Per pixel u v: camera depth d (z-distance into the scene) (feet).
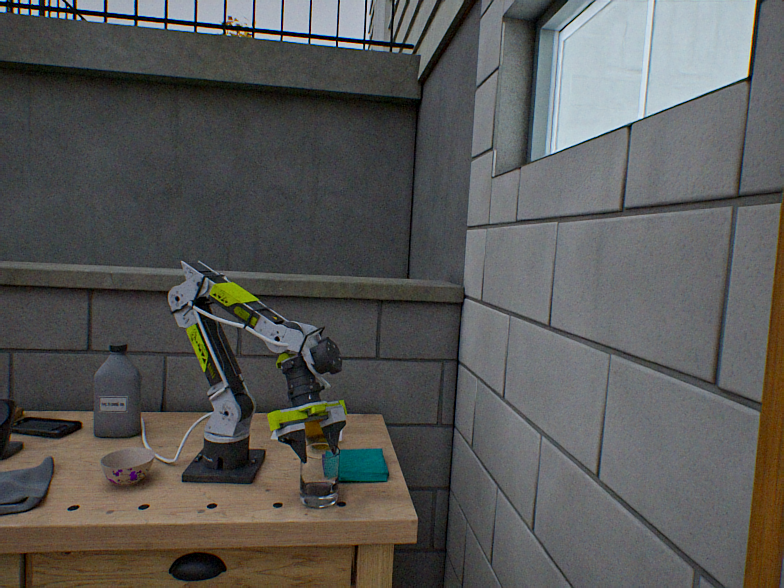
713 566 1.765
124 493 3.168
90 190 7.584
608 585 2.383
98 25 7.078
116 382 3.969
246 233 7.925
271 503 3.140
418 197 7.751
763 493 1.307
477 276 4.574
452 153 5.771
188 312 3.491
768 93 1.627
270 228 7.964
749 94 1.715
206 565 3.046
